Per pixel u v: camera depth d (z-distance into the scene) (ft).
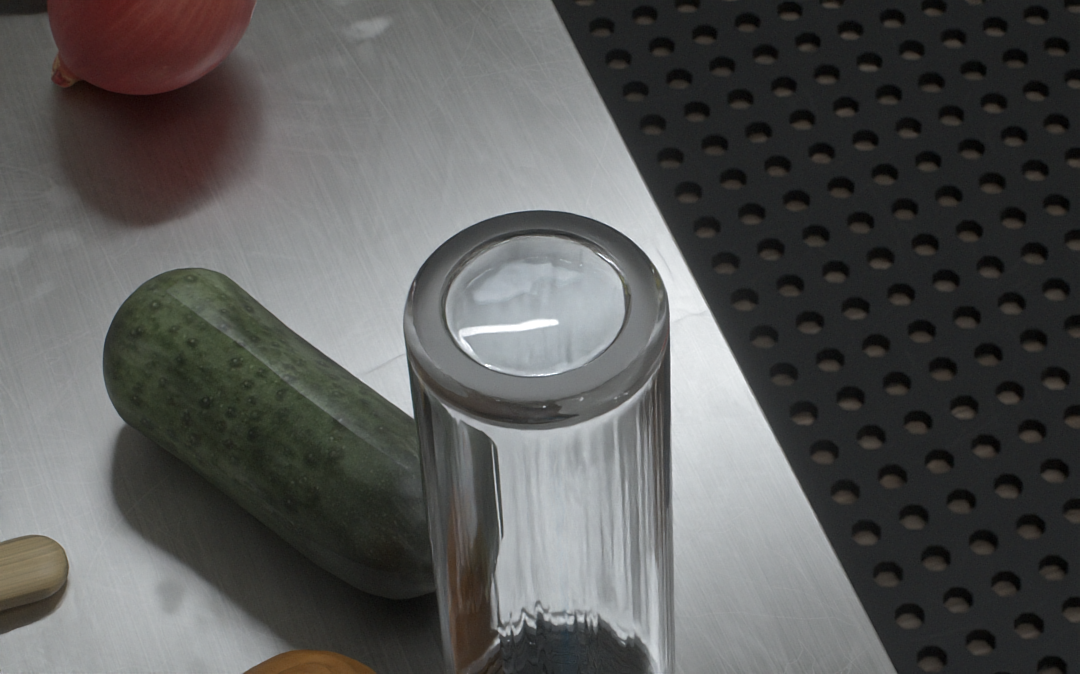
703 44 7.691
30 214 3.465
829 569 3.186
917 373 7.092
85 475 3.254
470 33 3.626
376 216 3.462
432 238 3.443
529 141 3.527
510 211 3.465
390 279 3.408
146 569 3.184
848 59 7.663
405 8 3.650
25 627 3.142
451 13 3.645
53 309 3.385
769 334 7.194
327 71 3.591
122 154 3.517
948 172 7.447
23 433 3.286
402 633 3.140
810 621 3.149
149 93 3.508
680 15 7.750
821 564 3.190
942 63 7.656
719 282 7.246
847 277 7.307
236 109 3.557
